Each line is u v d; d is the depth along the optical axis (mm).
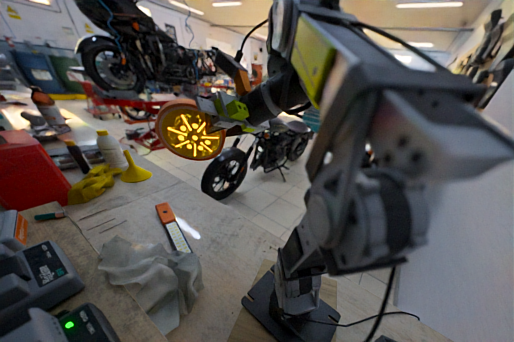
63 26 4926
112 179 707
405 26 5039
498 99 1197
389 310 443
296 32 165
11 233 329
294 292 289
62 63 4813
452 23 4392
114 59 2353
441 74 101
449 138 75
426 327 421
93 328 227
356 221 109
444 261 949
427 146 66
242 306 410
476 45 3144
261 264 496
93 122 3749
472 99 108
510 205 697
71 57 5064
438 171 75
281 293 309
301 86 266
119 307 285
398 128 77
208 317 384
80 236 383
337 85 102
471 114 96
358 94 84
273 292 364
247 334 360
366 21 5099
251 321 379
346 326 382
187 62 3055
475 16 3875
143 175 778
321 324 382
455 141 74
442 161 68
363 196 111
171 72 2779
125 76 2504
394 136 80
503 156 78
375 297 467
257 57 10823
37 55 4460
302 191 2486
